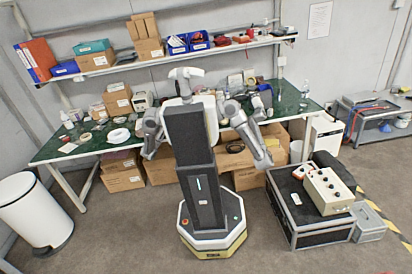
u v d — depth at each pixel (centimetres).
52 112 239.2
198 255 161.2
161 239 186.0
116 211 218.6
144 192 234.8
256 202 202.8
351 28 220.1
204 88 202.3
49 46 202.7
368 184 199.8
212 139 127.1
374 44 231.7
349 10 210.4
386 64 245.9
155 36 181.9
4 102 223.7
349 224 148.3
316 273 147.2
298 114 170.9
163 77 230.0
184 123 107.5
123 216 212.2
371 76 252.6
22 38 196.7
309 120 185.6
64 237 195.8
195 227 155.4
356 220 146.1
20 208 162.6
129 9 192.8
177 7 189.2
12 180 172.0
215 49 188.1
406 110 216.8
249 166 190.9
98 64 186.0
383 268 143.2
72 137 195.6
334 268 148.0
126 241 189.2
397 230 161.9
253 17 206.1
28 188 165.3
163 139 170.6
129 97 215.9
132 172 228.4
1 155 209.9
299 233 148.1
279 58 218.3
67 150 177.9
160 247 180.1
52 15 189.3
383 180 200.8
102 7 189.9
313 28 216.5
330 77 248.3
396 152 227.0
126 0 188.8
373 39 228.5
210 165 121.1
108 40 193.8
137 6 192.1
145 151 155.0
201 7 197.4
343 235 155.8
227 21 206.0
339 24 216.9
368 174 209.2
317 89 255.3
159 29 204.2
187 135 111.6
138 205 221.0
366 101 241.8
